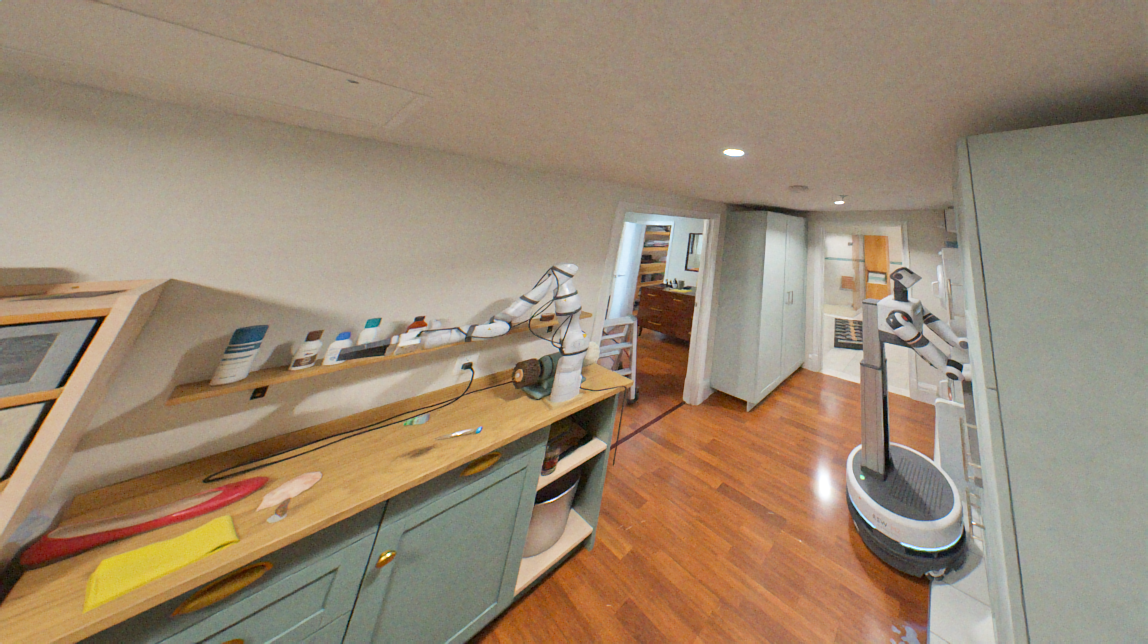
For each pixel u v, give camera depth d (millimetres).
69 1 434
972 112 707
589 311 1709
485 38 490
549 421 1093
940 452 1656
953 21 419
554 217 1592
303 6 431
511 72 594
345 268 1024
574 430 1428
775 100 678
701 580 1152
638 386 2592
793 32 452
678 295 3566
